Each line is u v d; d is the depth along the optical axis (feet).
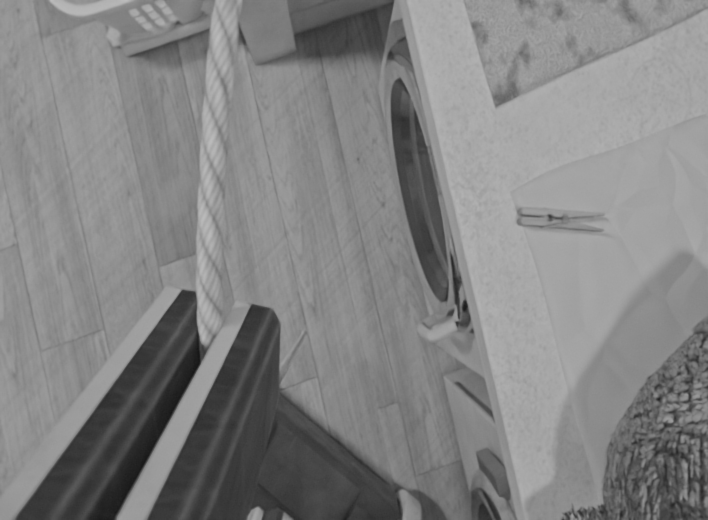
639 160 1.372
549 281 1.359
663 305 1.366
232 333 0.270
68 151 4.347
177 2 3.843
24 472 0.187
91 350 4.310
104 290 4.325
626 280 1.365
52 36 4.368
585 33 1.375
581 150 1.375
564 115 1.376
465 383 3.849
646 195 1.370
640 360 1.361
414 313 4.376
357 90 4.412
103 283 4.327
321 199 4.383
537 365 1.358
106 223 4.339
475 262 1.361
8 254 4.315
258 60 4.315
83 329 4.315
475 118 1.371
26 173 4.336
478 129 1.370
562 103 1.377
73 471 0.190
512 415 1.353
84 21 4.378
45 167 4.341
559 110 1.376
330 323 4.359
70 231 4.332
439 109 1.369
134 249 4.339
